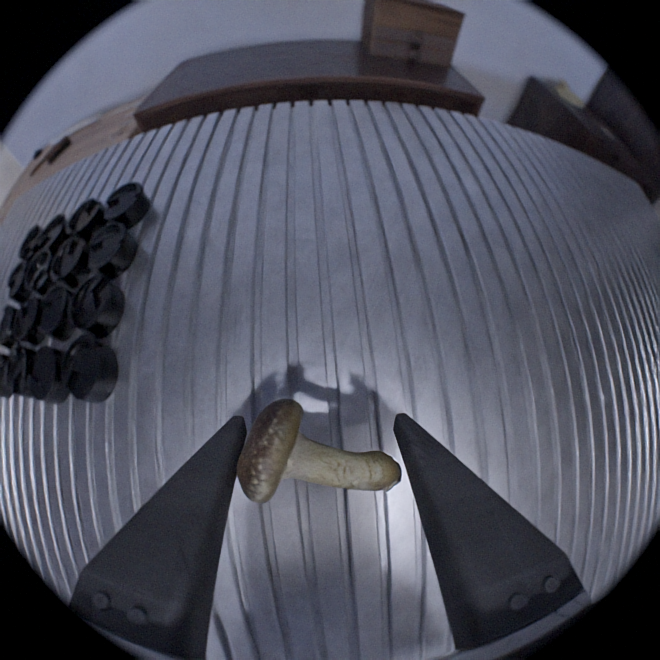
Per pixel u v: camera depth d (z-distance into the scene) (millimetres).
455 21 389
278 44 589
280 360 242
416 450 79
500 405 231
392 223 293
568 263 291
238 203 315
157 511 52
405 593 172
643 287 294
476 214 311
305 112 373
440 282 271
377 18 417
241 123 363
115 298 238
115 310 238
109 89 584
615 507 184
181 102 467
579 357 249
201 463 71
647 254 324
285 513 199
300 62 508
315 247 280
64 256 249
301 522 206
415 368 242
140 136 370
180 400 227
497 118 905
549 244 299
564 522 185
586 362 245
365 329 265
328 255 277
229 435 84
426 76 502
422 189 323
